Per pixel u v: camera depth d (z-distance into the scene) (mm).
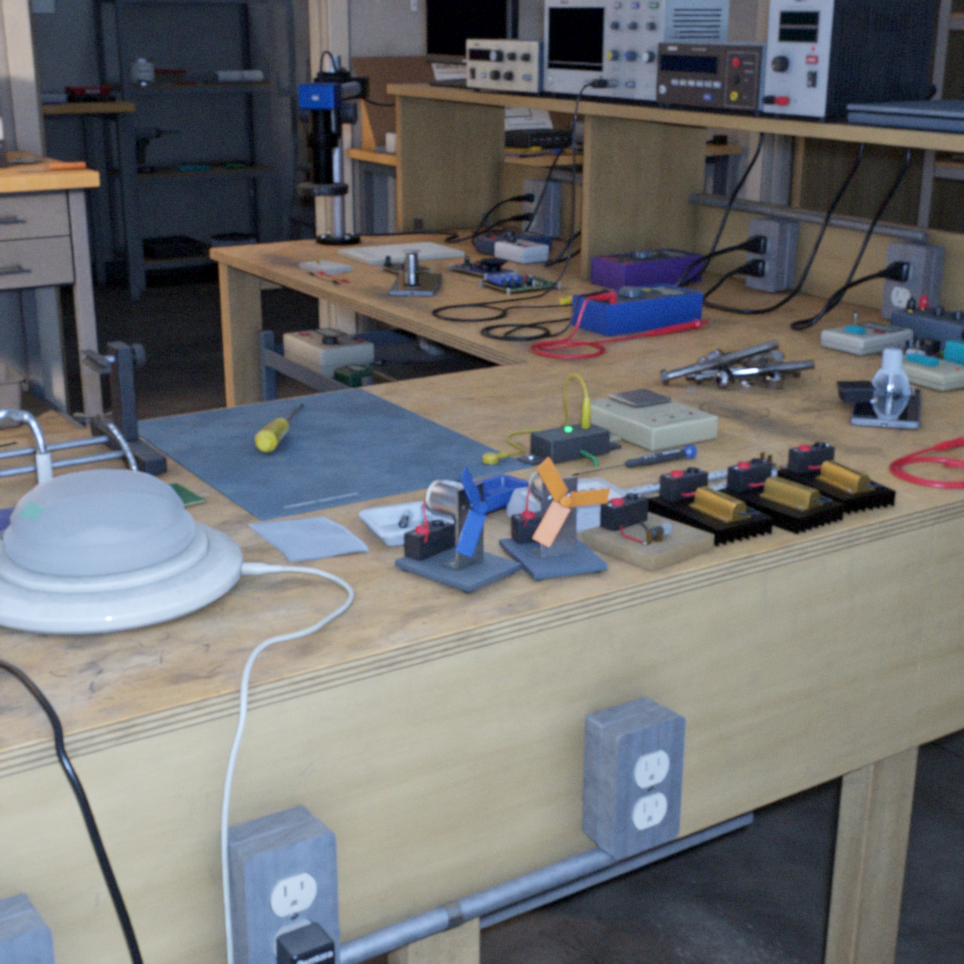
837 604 1296
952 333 1924
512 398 1699
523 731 1126
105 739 924
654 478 1410
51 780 912
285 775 1011
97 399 3869
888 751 1401
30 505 1093
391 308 2209
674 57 2113
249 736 985
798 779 1335
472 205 3029
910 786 1472
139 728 936
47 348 4387
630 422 1517
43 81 6691
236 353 2798
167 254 6921
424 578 1159
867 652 1340
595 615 1134
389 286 2385
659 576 1165
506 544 1208
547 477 1142
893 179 5255
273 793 1010
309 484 1381
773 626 1256
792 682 1291
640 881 2228
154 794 956
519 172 2973
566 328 2022
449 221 3009
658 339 2008
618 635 1154
